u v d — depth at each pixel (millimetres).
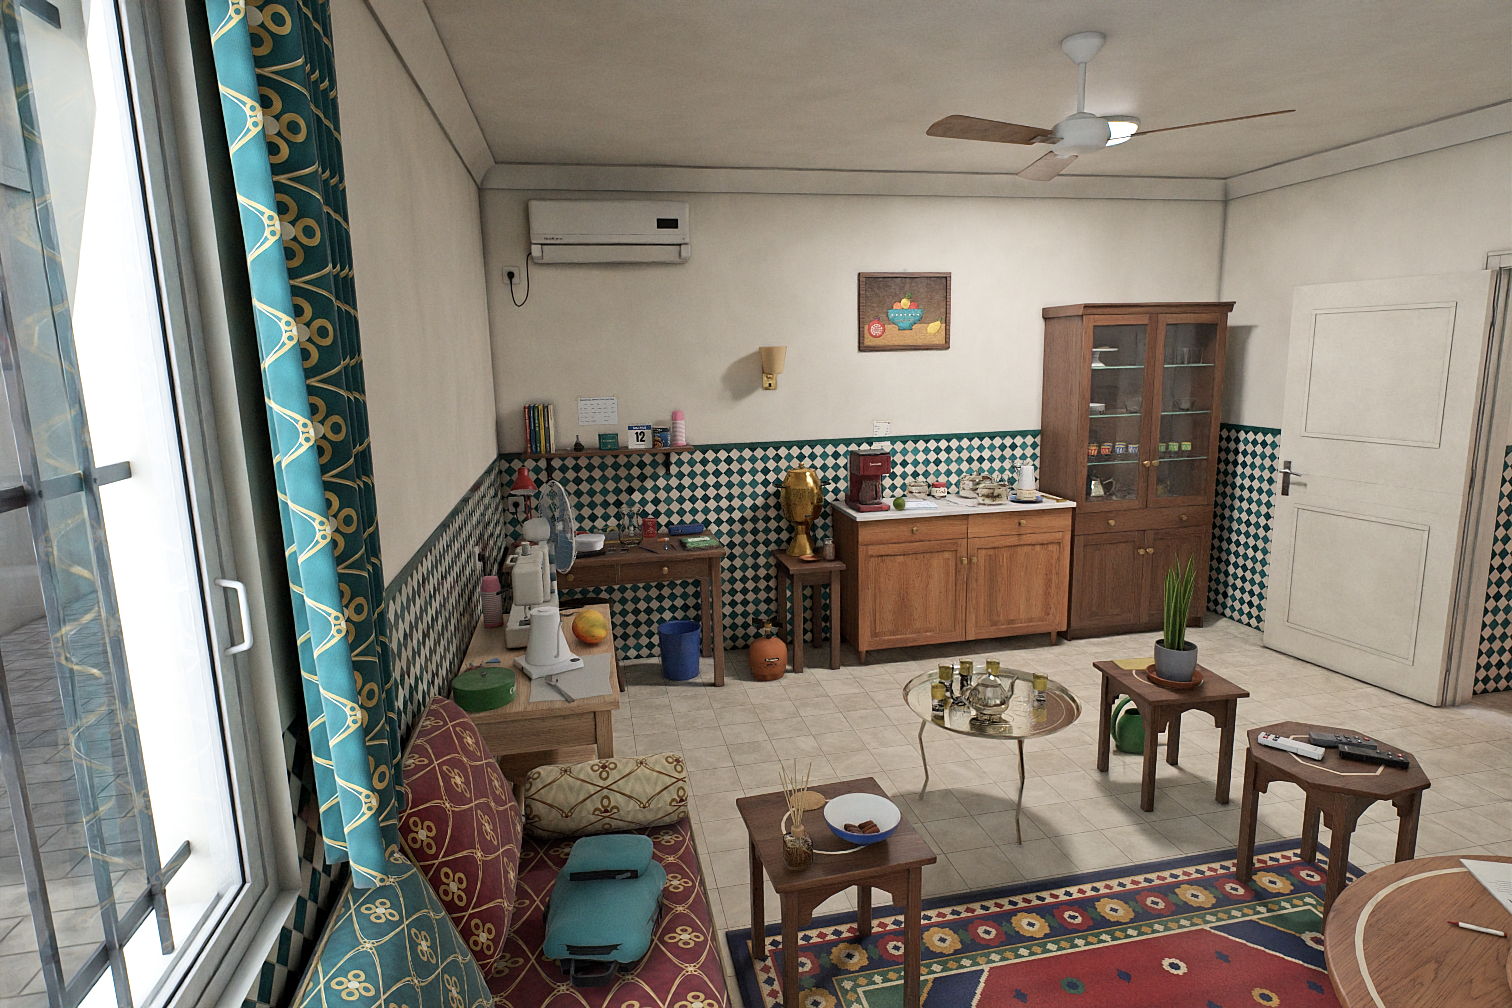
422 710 2195
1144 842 2952
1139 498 4888
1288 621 4642
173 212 1056
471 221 3890
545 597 3161
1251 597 5124
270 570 1220
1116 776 3406
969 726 2919
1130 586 4986
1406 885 1813
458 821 1722
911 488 4869
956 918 2573
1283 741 2592
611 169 4298
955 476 5072
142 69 1006
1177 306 4712
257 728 1215
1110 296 5084
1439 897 1772
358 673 1202
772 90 3129
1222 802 3179
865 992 2285
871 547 4520
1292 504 4563
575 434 4564
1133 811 3149
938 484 4937
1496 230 3642
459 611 2885
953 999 2253
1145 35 2657
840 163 4377
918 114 3495
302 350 1111
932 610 4661
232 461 1151
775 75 2960
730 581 4889
